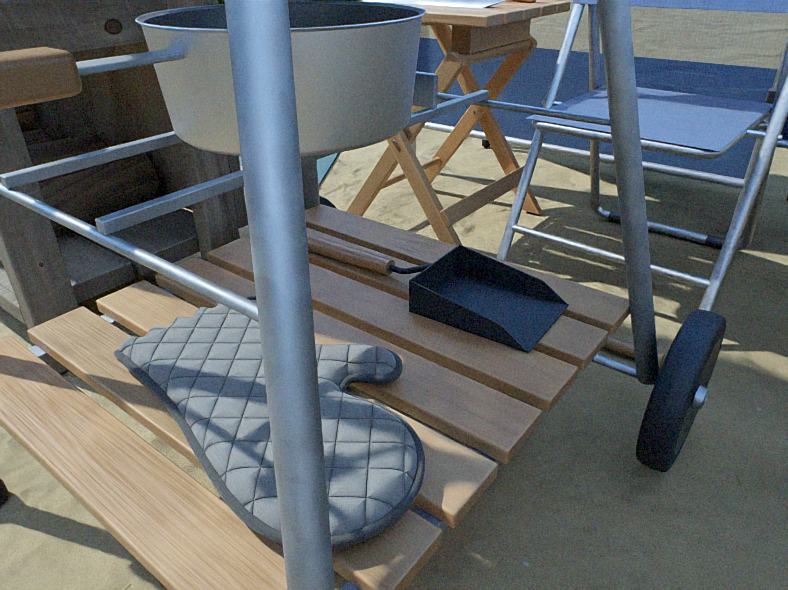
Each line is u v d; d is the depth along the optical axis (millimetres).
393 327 577
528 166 1004
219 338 516
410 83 431
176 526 381
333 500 363
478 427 456
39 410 479
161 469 423
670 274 874
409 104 443
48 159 981
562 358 544
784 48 971
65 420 469
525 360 529
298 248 234
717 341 604
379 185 1167
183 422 439
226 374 472
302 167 804
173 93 398
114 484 412
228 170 939
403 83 417
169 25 459
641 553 576
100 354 544
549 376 509
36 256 747
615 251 1135
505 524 611
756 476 654
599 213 1257
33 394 496
